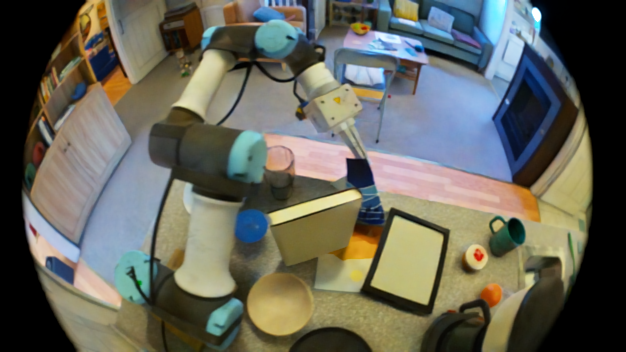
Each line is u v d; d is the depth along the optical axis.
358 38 2.263
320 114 0.430
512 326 0.172
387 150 1.934
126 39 2.215
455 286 0.484
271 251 0.554
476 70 2.903
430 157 1.893
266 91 2.405
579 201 1.230
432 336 0.393
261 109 2.239
